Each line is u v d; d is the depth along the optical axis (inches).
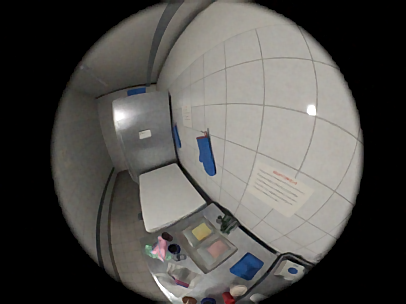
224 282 5.68
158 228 20.85
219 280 6.46
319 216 4.15
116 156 80.51
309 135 6.35
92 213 16.86
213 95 18.21
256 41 5.46
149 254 10.93
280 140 10.18
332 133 3.25
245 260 10.62
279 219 11.54
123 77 38.64
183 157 50.60
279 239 10.84
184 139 41.01
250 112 12.88
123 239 24.99
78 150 19.02
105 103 50.06
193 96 24.81
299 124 7.20
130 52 16.45
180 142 47.49
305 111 5.93
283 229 10.41
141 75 50.44
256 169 14.94
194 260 12.25
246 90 11.83
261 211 15.51
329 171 4.04
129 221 40.09
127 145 35.99
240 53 8.88
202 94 21.14
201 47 14.01
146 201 28.85
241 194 19.97
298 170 8.48
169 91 43.02
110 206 42.69
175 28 11.91
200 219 24.45
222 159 22.57
